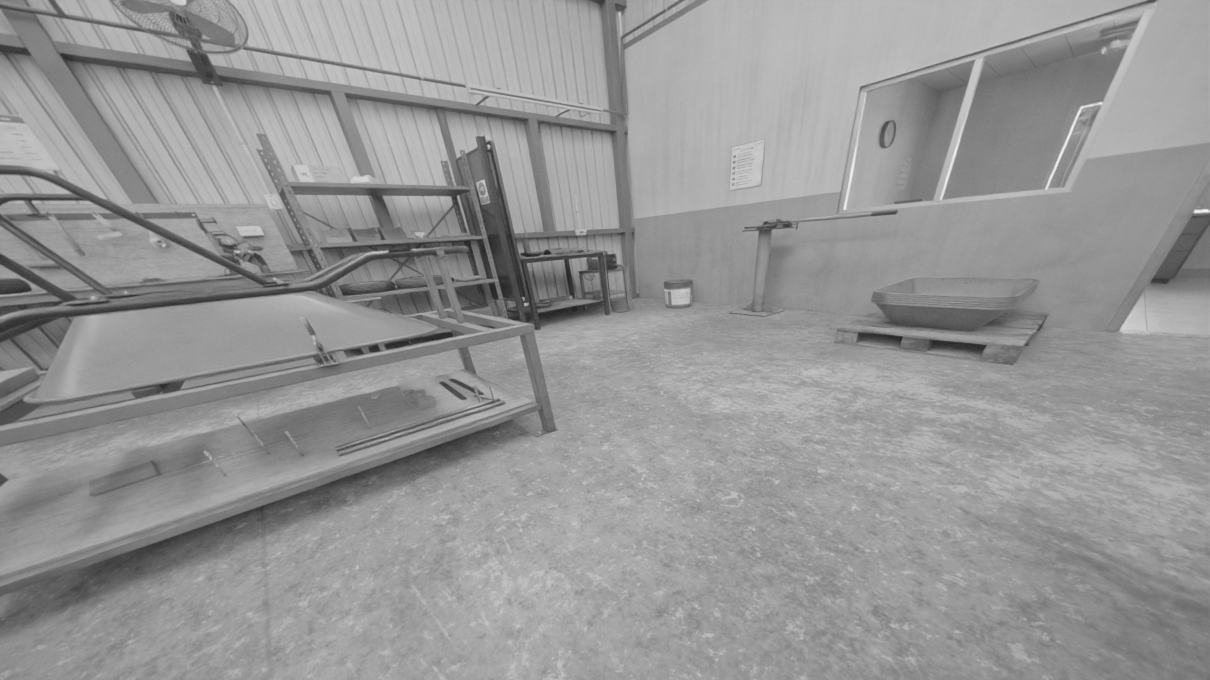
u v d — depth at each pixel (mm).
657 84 3618
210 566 972
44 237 2068
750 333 2824
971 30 2162
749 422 1503
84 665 745
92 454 1649
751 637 705
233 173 2499
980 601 740
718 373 2059
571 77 3613
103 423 778
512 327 1287
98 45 2038
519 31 3222
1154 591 734
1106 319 2251
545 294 4239
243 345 949
